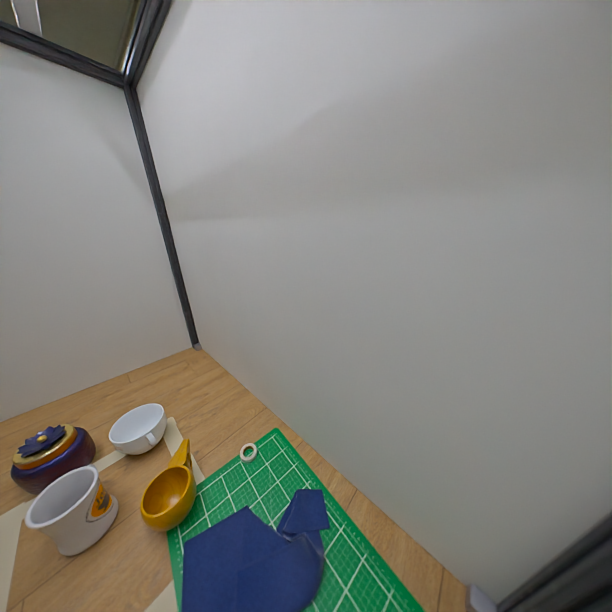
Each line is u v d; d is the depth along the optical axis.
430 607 0.306
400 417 0.314
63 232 0.614
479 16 0.155
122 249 0.724
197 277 0.749
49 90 0.533
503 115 0.161
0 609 0.309
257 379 0.648
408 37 0.185
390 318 0.277
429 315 0.242
